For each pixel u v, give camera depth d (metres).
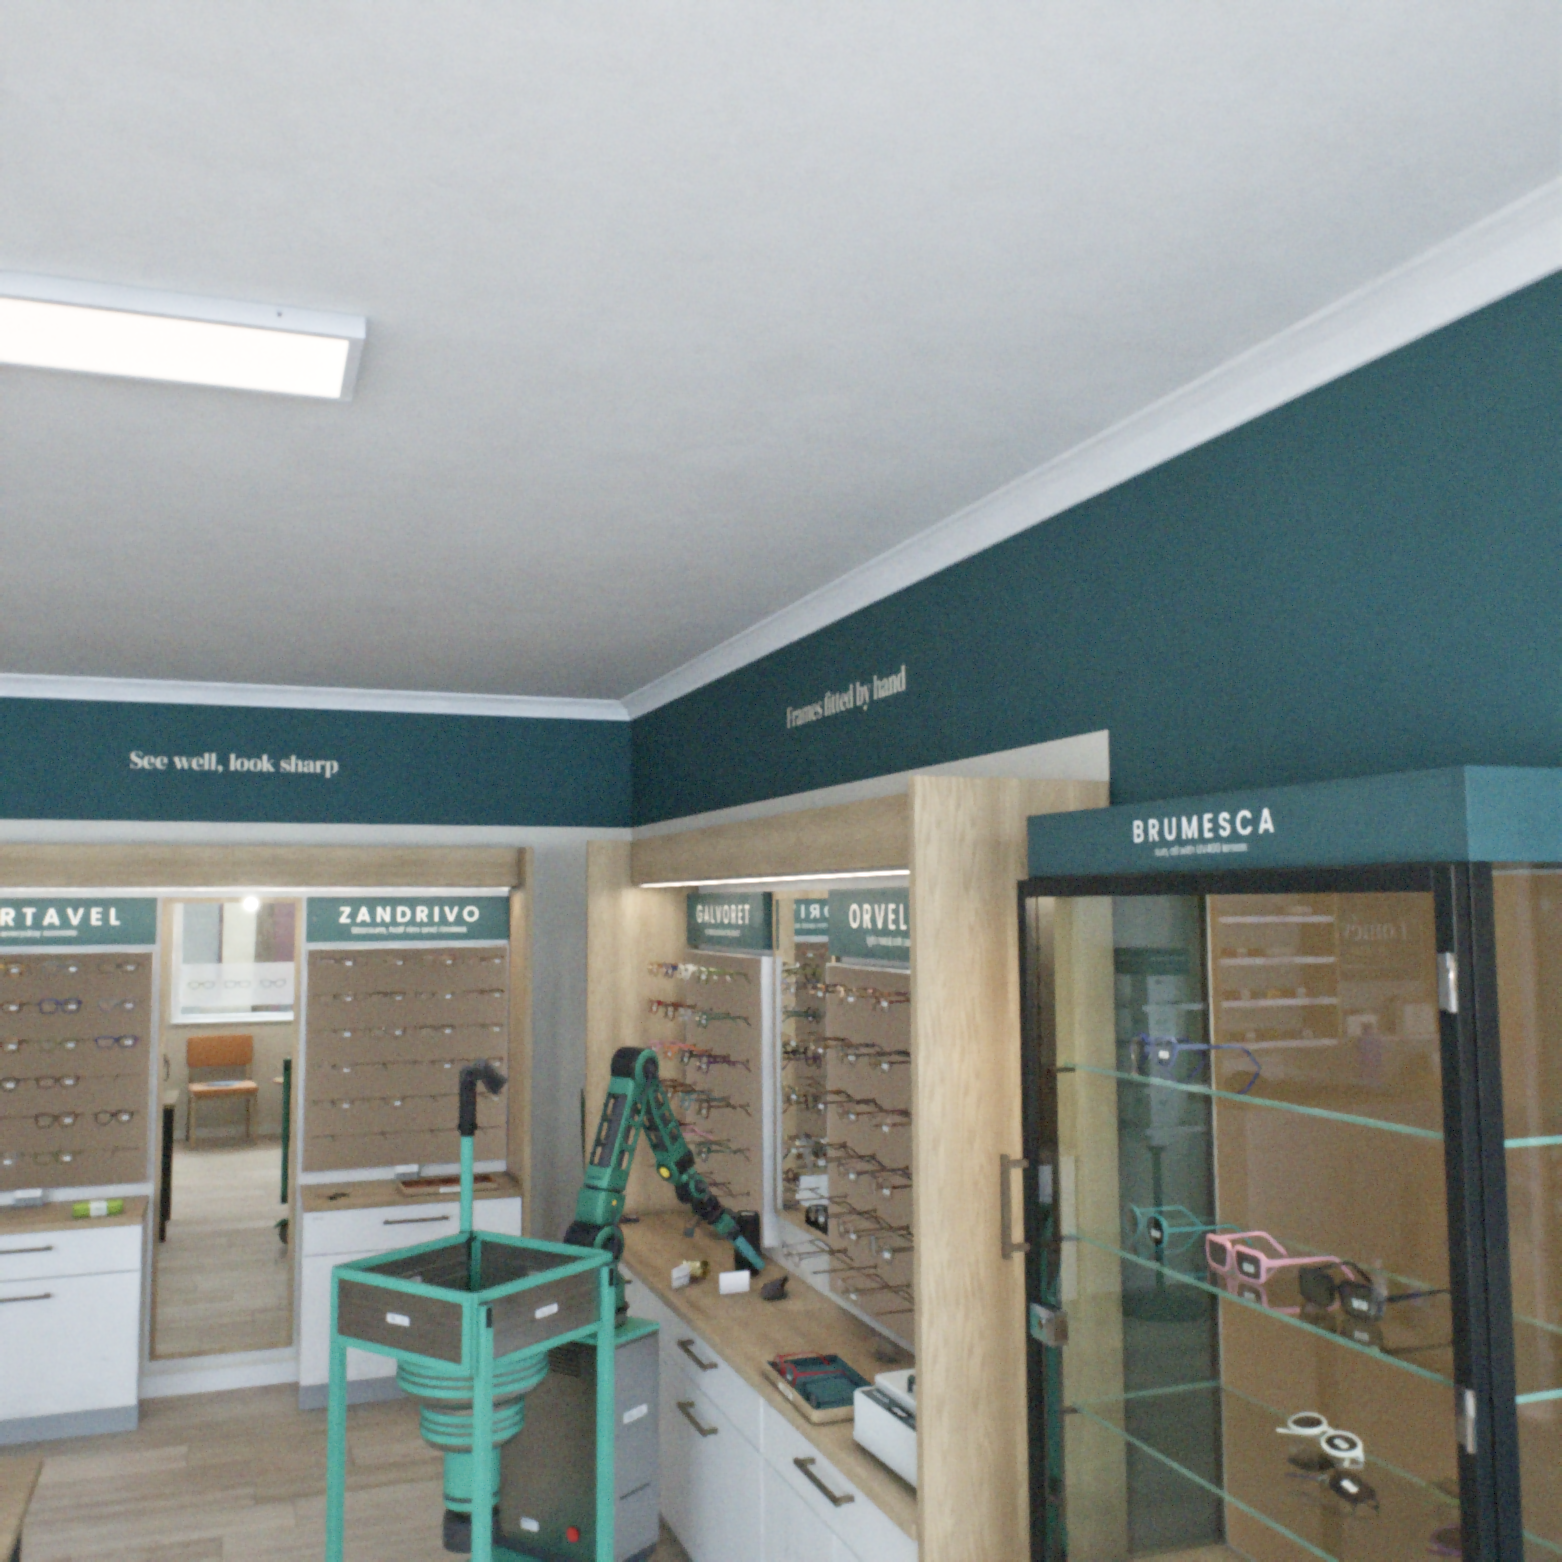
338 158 1.687
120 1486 4.589
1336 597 2.195
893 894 3.539
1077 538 2.892
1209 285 2.048
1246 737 2.386
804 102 1.575
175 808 5.609
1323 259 1.967
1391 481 2.094
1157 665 2.626
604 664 5.244
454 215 1.828
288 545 3.493
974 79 1.533
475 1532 3.059
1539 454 1.853
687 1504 3.883
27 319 2.066
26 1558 4.084
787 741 4.434
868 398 2.498
